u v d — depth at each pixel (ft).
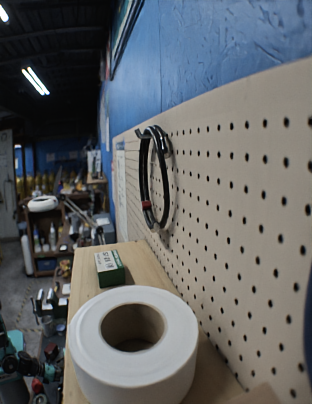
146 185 1.732
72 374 0.733
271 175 0.537
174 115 1.187
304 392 0.394
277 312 0.516
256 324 0.607
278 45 0.515
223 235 0.799
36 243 11.560
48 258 12.708
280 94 0.465
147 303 0.898
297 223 0.453
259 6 0.550
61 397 2.387
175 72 1.322
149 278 1.444
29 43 8.348
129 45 2.726
